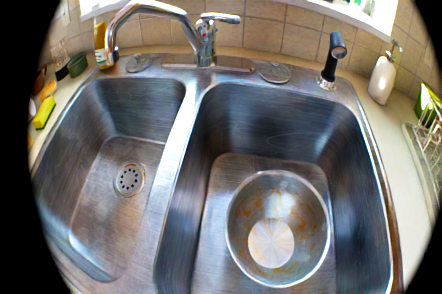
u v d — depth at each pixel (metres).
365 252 0.277
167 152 0.311
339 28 0.458
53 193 0.305
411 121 0.421
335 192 0.461
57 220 0.304
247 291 0.344
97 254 0.339
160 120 0.522
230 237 0.353
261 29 0.506
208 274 0.363
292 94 0.435
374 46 0.458
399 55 0.443
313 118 0.464
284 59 0.524
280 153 0.543
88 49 0.562
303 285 0.348
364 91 0.474
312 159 0.542
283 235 0.421
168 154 0.308
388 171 0.307
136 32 0.530
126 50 0.551
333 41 0.375
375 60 0.486
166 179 0.281
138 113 0.516
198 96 0.399
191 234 0.364
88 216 0.393
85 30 0.507
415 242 0.204
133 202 0.445
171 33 0.534
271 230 0.428
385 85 0.402
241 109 0.475
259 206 0.442
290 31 0.496
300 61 0.527
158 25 0.517
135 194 0.458
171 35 0.538
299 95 0.434
